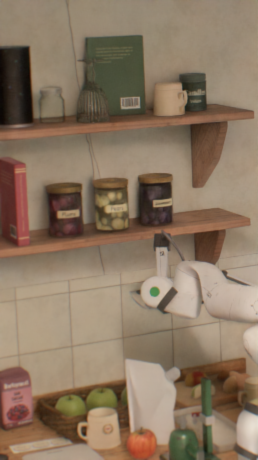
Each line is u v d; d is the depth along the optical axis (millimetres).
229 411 3608
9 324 3589
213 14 3775
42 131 3324
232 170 3863
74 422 3423
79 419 3431
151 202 3589
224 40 3801
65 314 3662
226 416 3569
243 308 3039
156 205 3586
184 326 3841
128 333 3759
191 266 3231
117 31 3644
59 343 3664
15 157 3550
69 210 3470
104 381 3742
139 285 3758
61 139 3605
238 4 3808
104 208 3530
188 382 3762
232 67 3823
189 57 3756
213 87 3802
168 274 3797
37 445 3383
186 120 3508
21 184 3367
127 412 3501
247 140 3875
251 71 3854
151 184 3596
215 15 3778
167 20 3710
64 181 3623
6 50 3330
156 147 3741
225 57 3809
